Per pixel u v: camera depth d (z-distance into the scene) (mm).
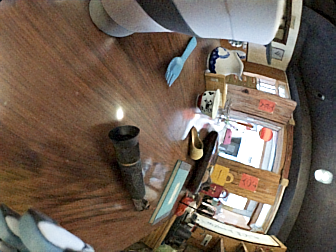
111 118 107
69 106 68
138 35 98
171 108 202
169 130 217
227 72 287
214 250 784
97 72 80
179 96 215
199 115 363
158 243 751
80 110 78
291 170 1315
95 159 101
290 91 1817
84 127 84
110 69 89
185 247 927
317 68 738
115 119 112
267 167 3117
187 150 350
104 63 82
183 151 320
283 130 1703
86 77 73
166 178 270
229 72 287
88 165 94
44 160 55
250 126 766
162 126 193
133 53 103
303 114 1281
